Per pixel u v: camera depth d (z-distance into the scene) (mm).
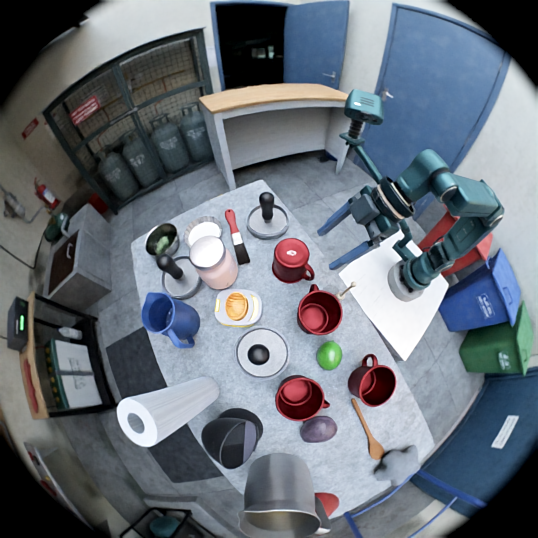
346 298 431
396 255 605
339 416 313
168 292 419
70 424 409
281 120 1286
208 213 547
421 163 157
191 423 303
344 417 310
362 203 230
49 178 890
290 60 1317
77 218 1100
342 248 1411
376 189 220
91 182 1140
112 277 1320
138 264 476
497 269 571
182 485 588
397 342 476
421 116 846
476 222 204
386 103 1042
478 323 743
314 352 381
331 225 335
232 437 219
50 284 797
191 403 210
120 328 1131
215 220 519
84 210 1135
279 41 2445
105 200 1414
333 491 206
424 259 417
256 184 599
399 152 1298
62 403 395
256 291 442
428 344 1055
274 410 326
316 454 271
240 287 446
